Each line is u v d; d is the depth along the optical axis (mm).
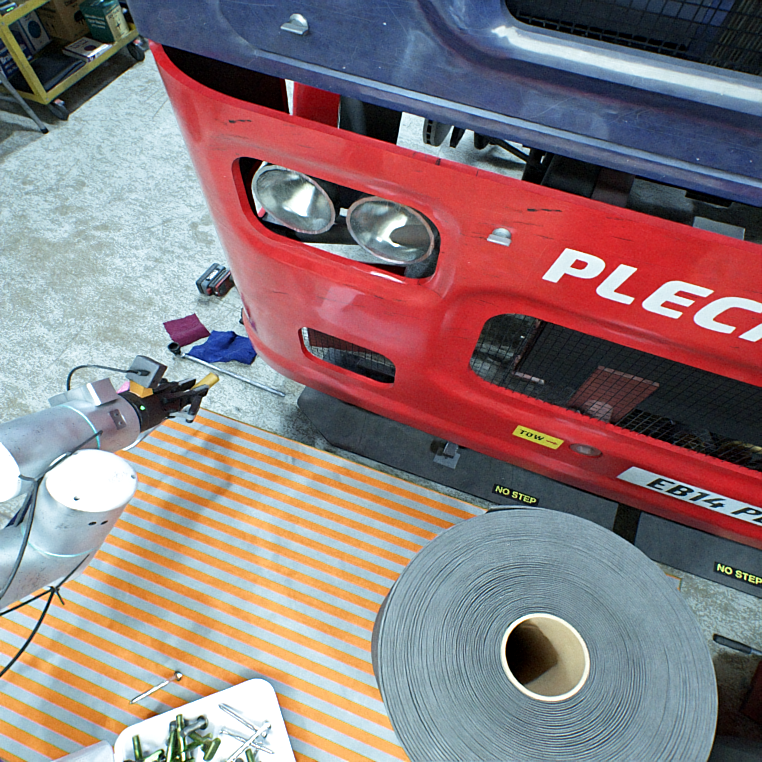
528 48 544
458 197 696
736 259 615
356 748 800
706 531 1285
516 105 620
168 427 1063
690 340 757
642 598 553
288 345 1319
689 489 1152
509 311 884
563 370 1171
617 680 514
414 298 941
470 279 826
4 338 2018
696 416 1142
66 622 879
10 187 2443
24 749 790
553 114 611
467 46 567
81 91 2834
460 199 697
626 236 646
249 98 1192
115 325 2059
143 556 935
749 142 556
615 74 531
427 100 661
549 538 582
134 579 915
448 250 803
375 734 809
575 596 555
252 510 981
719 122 547
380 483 1013
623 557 574
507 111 630
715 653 1519
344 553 945
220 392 1918
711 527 1254
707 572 1337
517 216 684
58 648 859
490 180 653
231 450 1041
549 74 563
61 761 616
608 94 565
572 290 760
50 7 2698
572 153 643
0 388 1908
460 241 767
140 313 2091
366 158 702
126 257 2240
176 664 851
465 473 1448
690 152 588
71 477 631
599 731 493
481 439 1315
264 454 1038
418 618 538
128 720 811
